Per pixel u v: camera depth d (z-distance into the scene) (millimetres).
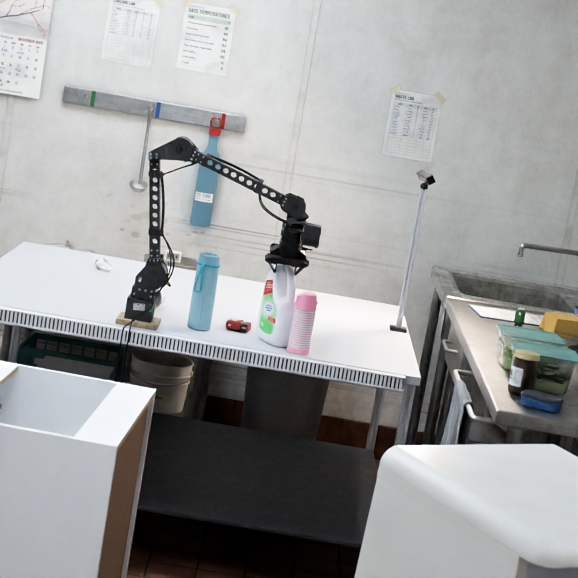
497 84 6853
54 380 4183
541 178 6911
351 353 5196
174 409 6607
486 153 6901
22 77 6883
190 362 6705
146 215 6982
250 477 5674
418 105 6874
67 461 3606
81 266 5945
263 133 6912
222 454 5907
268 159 6929
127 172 6955
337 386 7081
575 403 4492
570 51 6822
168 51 6867
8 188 6979
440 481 3455
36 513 3629
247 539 5728
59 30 6865
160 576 5210
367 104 6881
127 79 6891
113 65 6883
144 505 5157
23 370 4185
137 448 4105
